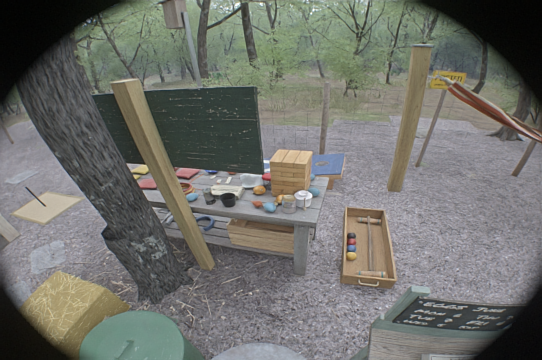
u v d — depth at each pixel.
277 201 1.387
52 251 2.052
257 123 0.924
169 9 2.260
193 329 1.434
